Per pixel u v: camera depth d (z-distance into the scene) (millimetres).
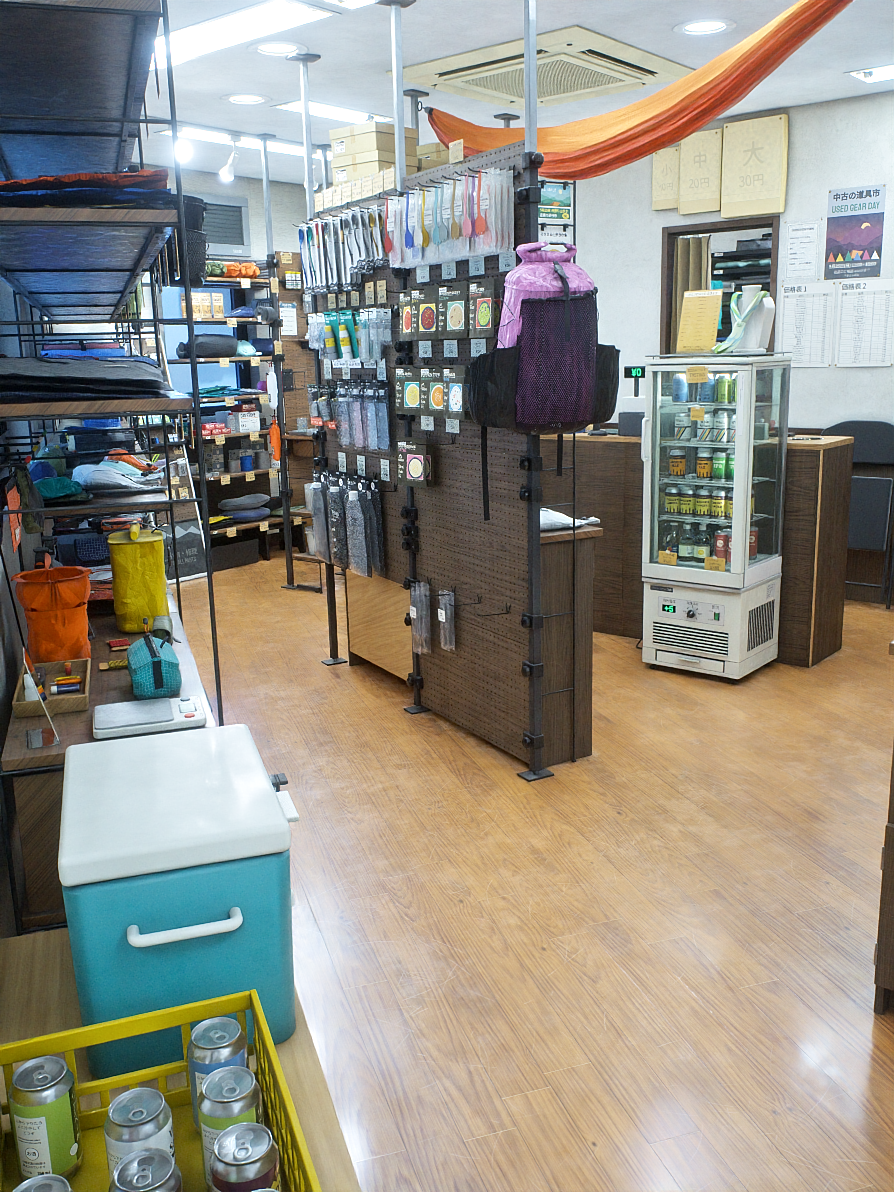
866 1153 1851
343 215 3936
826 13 2973
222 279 6620
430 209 3466
